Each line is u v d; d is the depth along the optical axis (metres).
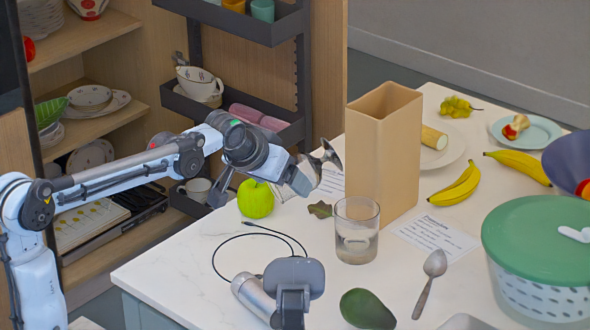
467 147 2.414
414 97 2.122
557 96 4.307
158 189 3.778
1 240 1.417
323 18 2.927
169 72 3.487
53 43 3.344
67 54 3.295
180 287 2.024
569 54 4.203
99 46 3.696
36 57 3.266
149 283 2.037
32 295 1.453
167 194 3.750
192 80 3.253
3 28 2.821
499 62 4.442
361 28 4.883
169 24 3.387
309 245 2.123
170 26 3.388
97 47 3.707
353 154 2.104
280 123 3.071
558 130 2.429
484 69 4.507
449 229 2.152
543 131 2.448
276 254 2.101
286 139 3.021
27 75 2.960
